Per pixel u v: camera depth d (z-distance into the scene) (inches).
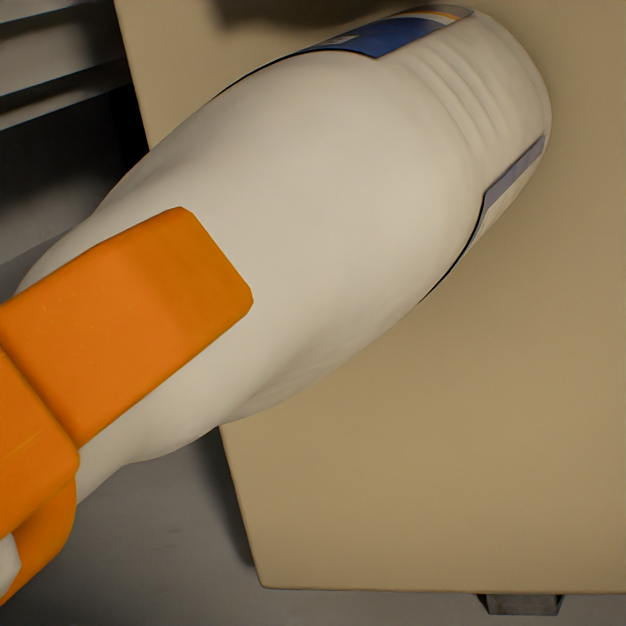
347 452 12.65
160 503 18.66
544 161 10.82
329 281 7.19
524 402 11.68
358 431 12.51
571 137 10.65
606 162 10.60
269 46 11.46
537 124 9.90
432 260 7.90
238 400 7.03
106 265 4.38
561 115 10.62
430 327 11.80
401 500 12.59
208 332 4.64
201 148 7.39
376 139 7.53
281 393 8.27
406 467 12.43
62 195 42.83
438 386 11.98
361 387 12.32
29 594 16.58
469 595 14.22
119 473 20.18
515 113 9.36
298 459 12.91
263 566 13.59
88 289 4.28
